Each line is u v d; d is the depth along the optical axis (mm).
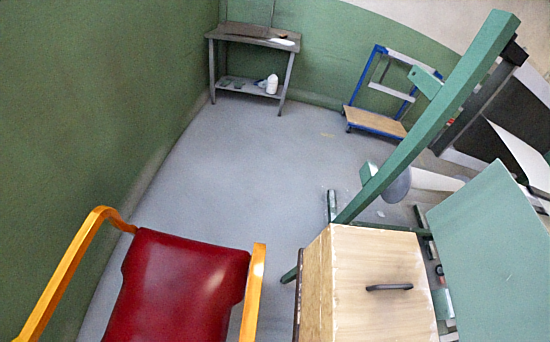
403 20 1513
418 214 1512
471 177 2226
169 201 1220
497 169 304
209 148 1615
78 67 520
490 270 270
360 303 340
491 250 281
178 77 1347
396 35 1646
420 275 396
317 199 1476
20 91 325
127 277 517
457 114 2202
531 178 339
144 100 1020
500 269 249
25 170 390
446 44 1576
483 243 304
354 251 419
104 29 573
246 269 680
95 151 722
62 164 547
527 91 374
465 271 328
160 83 1137
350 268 390
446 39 1536
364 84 2151
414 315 328
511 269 227
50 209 503
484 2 1125
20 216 375
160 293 499
